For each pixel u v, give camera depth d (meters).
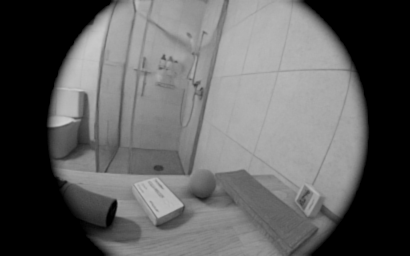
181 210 0.255
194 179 0.298
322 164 0.390
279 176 0.531
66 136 1.428
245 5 0.883
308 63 0.459
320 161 0.397
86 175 0.286
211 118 1.218
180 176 0.380
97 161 1.188
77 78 1.637
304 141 0.455
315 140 0.420
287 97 0.538
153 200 0.249
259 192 0.366
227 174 0.419
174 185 0.338
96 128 1.111
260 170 0.629
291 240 0.224
